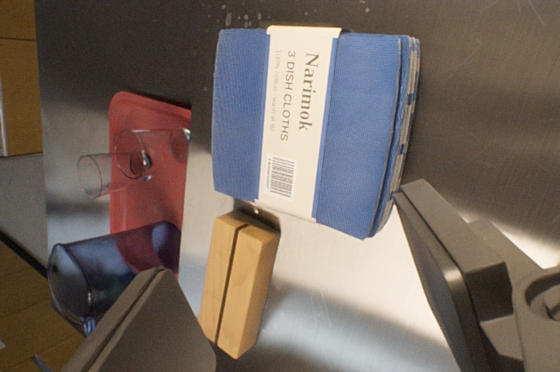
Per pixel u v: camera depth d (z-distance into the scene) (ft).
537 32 0.821
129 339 0.243
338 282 1.232
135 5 2.201
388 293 1.141
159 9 2.101
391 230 1.096
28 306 9.104
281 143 1.075
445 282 0.177
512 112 0.875
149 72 2.249
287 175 1.086
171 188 2.332
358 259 1.175
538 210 0.885
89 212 2.956
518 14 0.833
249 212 1.384
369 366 1.231
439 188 0.998
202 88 1.390
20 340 8.185
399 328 1.144
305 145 1.033
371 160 0.924
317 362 1.349
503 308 0.168
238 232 1.311
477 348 0.179
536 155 0.866
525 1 0.822
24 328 8.490
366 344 1.220
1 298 9.209
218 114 1.170
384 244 1.117
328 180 1.017
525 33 0.833
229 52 1.100
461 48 0.906
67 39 2.649
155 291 0.288
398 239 1.089
